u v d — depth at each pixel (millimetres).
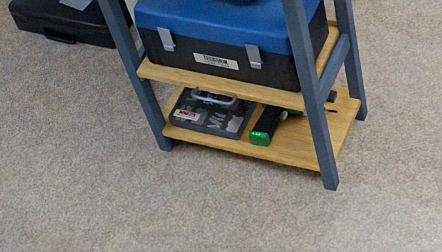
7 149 2418
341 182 2294
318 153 2169
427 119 2416
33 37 2714
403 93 2481
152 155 2382
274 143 2276
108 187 2317
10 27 2751
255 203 2263
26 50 2677
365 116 2423
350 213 2230
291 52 1973
